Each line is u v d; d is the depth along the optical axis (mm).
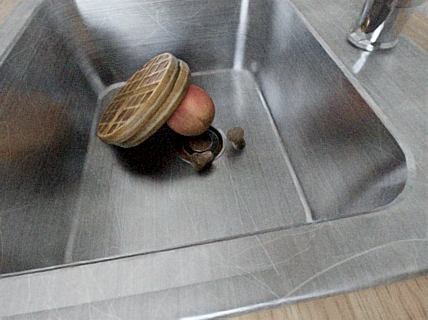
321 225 131
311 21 270
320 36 250
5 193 223
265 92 434
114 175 357
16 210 232
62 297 114
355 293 113
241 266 120
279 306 110
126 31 410
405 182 151
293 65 313
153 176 354
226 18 421
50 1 342
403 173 158
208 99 348
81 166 361
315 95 269
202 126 362
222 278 117
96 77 450
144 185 345
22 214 238
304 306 111
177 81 314
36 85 294
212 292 112
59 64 352
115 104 388
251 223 307
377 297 112
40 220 260
